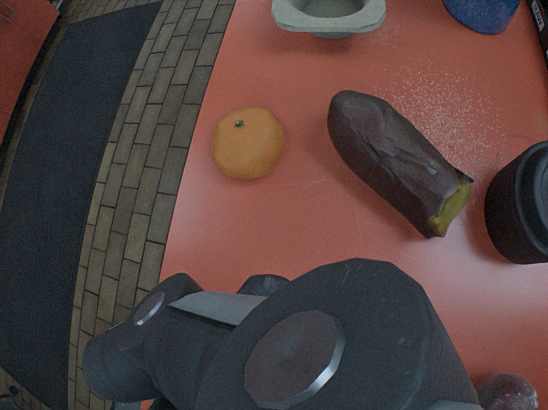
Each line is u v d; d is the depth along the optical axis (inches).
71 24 73.56
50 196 60.45
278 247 11.96
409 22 12.39
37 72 73.09
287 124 12.81
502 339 9.12
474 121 10.93
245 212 12.52
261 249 12.10
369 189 11.54
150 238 52.16
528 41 10.70
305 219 11.92
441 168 8.95
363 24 10.84
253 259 12.10
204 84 55.54
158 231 52.02
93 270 54.06
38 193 61.85
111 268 53.09
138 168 55.48
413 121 11.58
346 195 11.71
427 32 12.09
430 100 11.55
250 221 12.41
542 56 10.39
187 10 61.28
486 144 10.65
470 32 11.57
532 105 10.29
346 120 9.90
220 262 12.38
